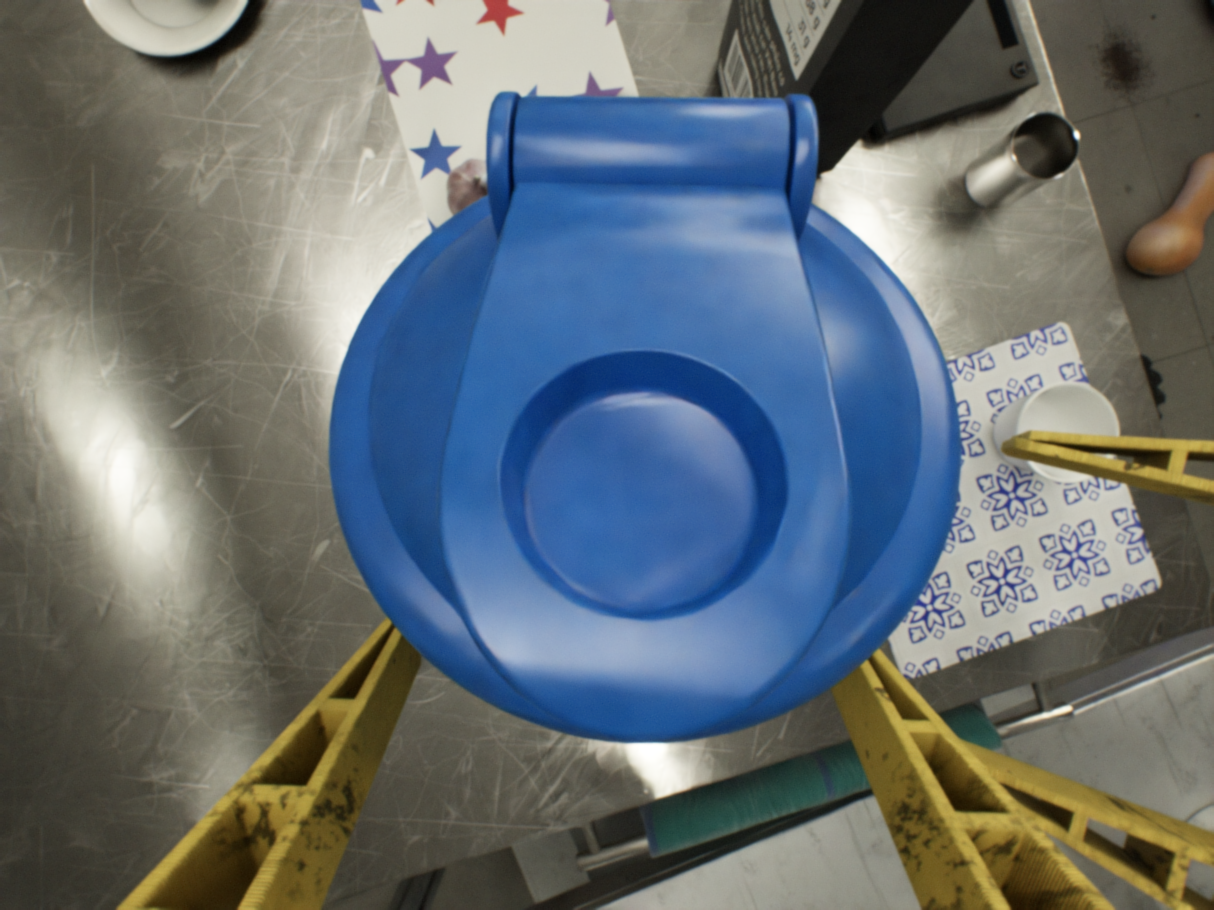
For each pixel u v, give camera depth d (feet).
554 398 0.192
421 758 1.899
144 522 1.900
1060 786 0.370
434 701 1.900
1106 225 4.816
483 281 0.263
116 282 1.903
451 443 0.176
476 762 1.899
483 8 1.901
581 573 0.182
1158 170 4.820
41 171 1.904
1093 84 4.821
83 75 1.906
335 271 1.906
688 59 1.913
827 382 0.182
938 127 1.914
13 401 1.900
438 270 0.294
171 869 0.211
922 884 0.249
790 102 0.246
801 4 1.246
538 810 1.899
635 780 1.901
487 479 0.171
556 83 1.900
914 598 0.263
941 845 0.236
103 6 1.856
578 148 0.240
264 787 0.242
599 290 0.203
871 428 0.251
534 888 4.322
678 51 1.913
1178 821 0.369
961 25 1.837
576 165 0.241
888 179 1.913
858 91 1.398
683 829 1.929
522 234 0.222
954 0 1.140
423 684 1.900
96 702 1.896
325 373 1.904
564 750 1.901
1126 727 2.221
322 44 1.909
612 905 2.211
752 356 0.187
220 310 1.904
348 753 0.266
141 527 1.899
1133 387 1.912
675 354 0.188
